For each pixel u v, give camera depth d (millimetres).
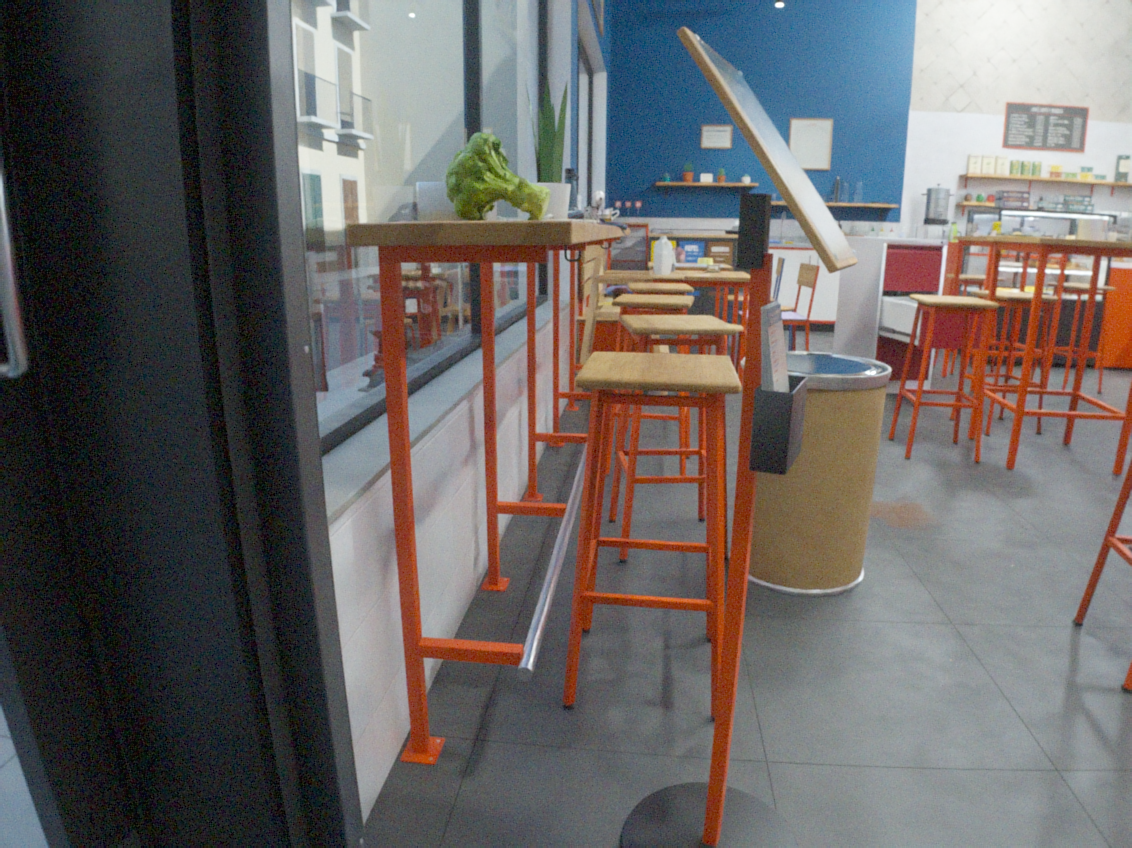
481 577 2209
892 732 1502
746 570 1054
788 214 7896
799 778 1379
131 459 790
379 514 1321
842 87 7460
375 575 1309
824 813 1287
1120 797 1268
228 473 807
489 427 2030
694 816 1266
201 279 739
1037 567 2247
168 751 907
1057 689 1618
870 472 2054
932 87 7335
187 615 839
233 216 775
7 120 688
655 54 7612
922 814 1271
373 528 1293
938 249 4536
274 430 839
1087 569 2221
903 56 7290
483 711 1594
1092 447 3558
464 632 1917
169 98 674
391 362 1228
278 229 722
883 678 1695
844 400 1939
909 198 7679
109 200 710
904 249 4521
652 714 1584
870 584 2165
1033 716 1527
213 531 802
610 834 1252
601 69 6965
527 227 1056
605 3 6672
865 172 7668
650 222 8111
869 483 2065
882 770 1391
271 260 784
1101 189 7363
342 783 923
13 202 711
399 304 1209
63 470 802
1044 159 7369
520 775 1399
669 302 2901
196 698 874
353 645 1211
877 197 7722
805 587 2097
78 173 706
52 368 772
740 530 1036
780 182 792
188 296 728
